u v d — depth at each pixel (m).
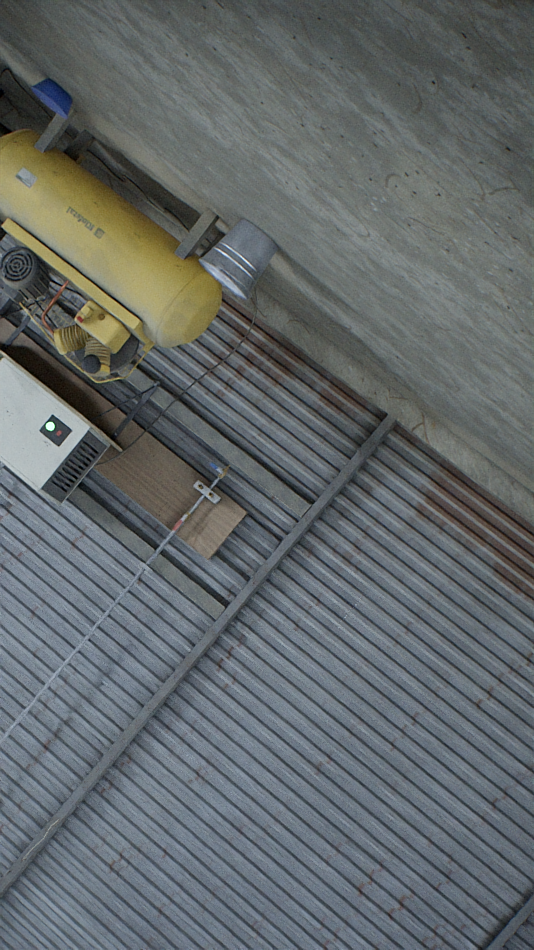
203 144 7.240
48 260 8.698
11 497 9.808
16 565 9.758
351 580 9.310
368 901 9.084
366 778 9.179
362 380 9.312
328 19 4.660
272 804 9.274
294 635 9.354
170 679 9.390
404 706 9.171
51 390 9.737
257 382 9.558
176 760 9.414
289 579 9.370
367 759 9.188
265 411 9.528
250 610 9.404
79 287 8.645
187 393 9.639
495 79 4.166
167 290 8.451
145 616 9.565
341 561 9.312
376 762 9.163
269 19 5.040
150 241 8.534
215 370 9.623
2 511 9.813
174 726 9.460
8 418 9.250
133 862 9.435
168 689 9.387
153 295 8.478
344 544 9.317
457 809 9.048
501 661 9.058
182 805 9.379
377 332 8.178
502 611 9.103
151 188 9.185
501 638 9.081
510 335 6.339
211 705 9.400
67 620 9.668
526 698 9.025
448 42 4.173
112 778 9.513
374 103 5.027
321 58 5.011
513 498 9.051
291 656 9.346
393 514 9.271
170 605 9.522
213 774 9.360
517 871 8.919
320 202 6.636
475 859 8.976
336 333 9.037
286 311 9.456
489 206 5.111
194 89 6.484
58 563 9.722
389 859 9.090
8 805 9.617
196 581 9.516
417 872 9.059
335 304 8.317
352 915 9.107
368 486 9.344
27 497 9.810
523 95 4.127
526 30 3.775
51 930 9.489
